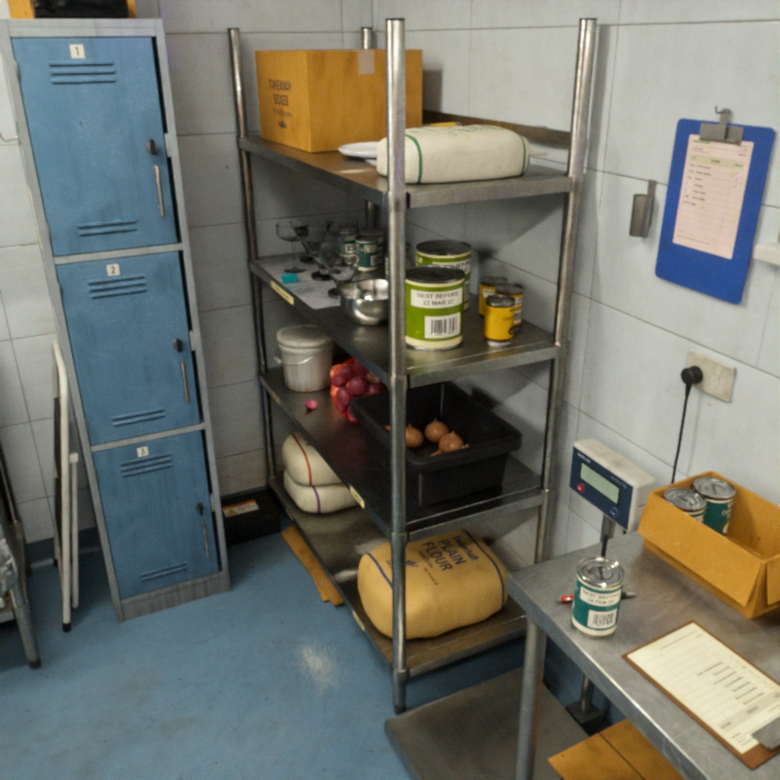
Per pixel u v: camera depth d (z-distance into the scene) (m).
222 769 2.042
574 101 1.704
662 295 1.658
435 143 1.662
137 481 2.395
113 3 1.903
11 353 2.535
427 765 1.948
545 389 2.124
